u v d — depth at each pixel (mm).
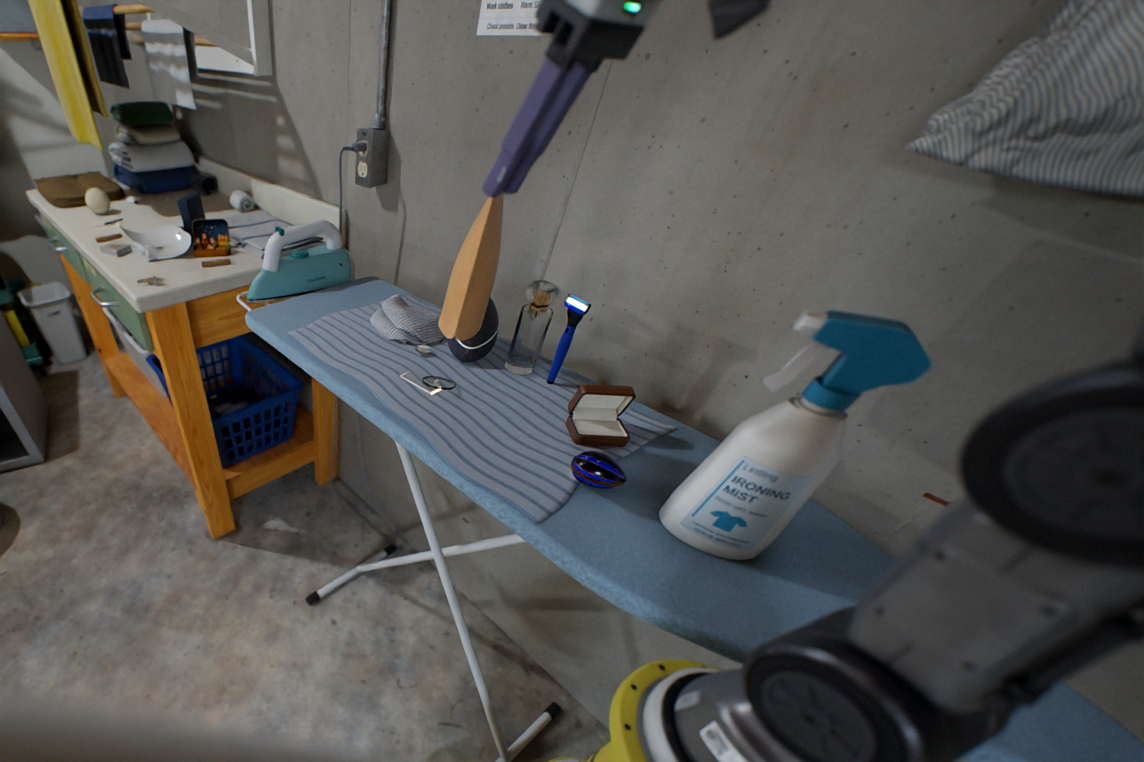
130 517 1760
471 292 506
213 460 1462
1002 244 465
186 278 1110
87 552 1642
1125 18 341
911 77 467
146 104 1573
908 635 249
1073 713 404
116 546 1661
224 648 1387
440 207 982
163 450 2041
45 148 2555
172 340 1155
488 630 1428
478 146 860
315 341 883
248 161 1500
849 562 518
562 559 534
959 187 471
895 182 501
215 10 1319
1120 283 424
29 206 2655
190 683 1313
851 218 536
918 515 592
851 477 629
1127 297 424
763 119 560
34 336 2801
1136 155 363
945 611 234
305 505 1804
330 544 1667
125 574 1576
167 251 1231
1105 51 350
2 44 2251
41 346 2712
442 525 1459
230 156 1576
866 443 603
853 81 496
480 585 1426
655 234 695
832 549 531
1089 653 204
